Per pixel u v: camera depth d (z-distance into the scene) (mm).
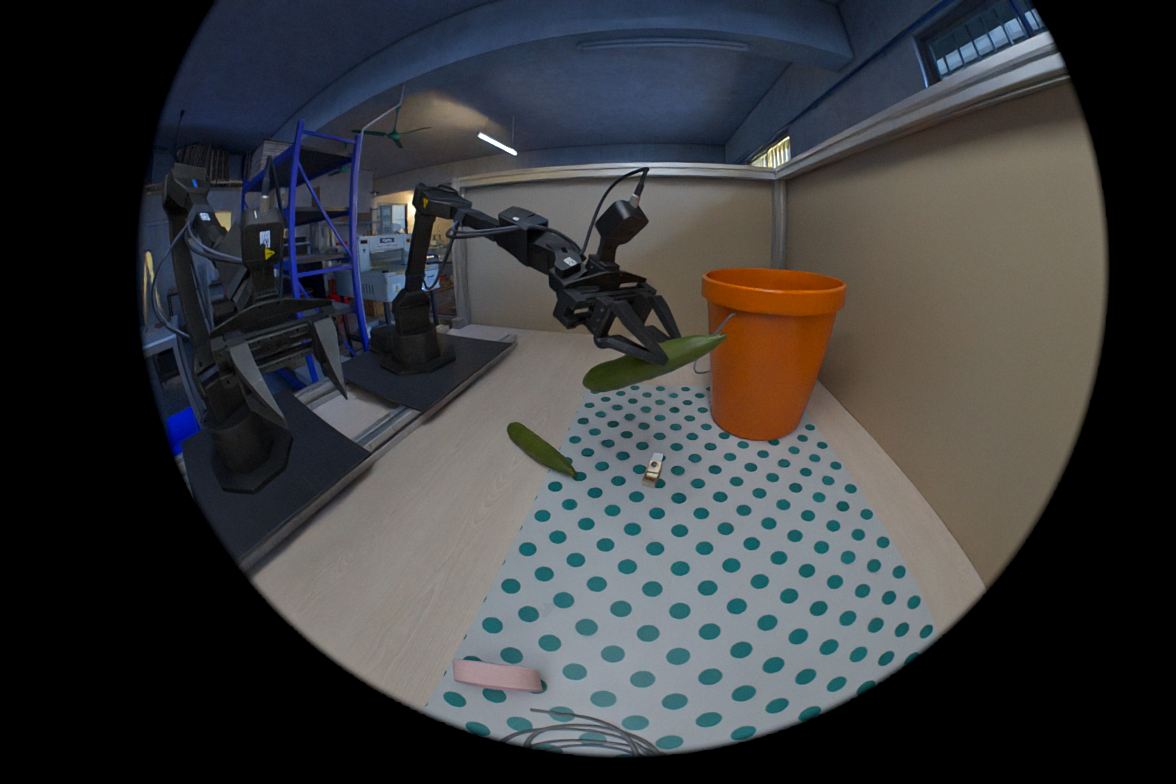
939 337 248
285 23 633
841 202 539
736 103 3818
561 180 972
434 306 2661
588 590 180
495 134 5161
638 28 1582
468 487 315
